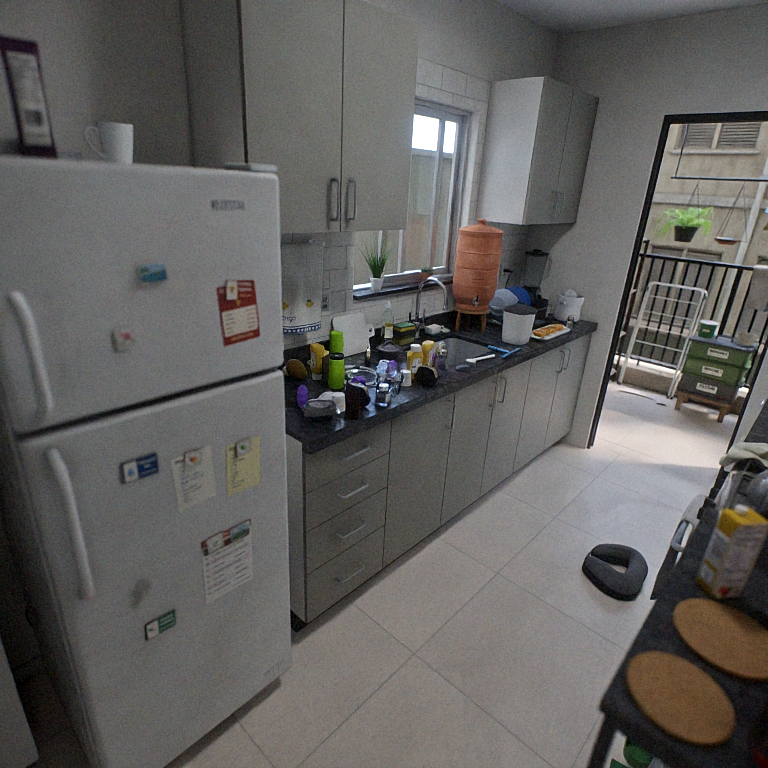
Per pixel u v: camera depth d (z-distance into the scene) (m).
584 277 3.223
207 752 1.547
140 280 0.978
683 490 3.086
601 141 2.960
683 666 0.877
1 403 0.936
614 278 3.100
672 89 2.664
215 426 1.213
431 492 2.304
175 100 1.547
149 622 1.239
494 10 2.503
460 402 2.256
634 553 2.364
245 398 1.254
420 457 2.141
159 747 1.390
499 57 2.640
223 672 1.492
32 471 0.942
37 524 0.999
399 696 1.749
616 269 3.079
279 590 1.570
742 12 2.403
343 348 2.330
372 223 1.869
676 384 4.430
